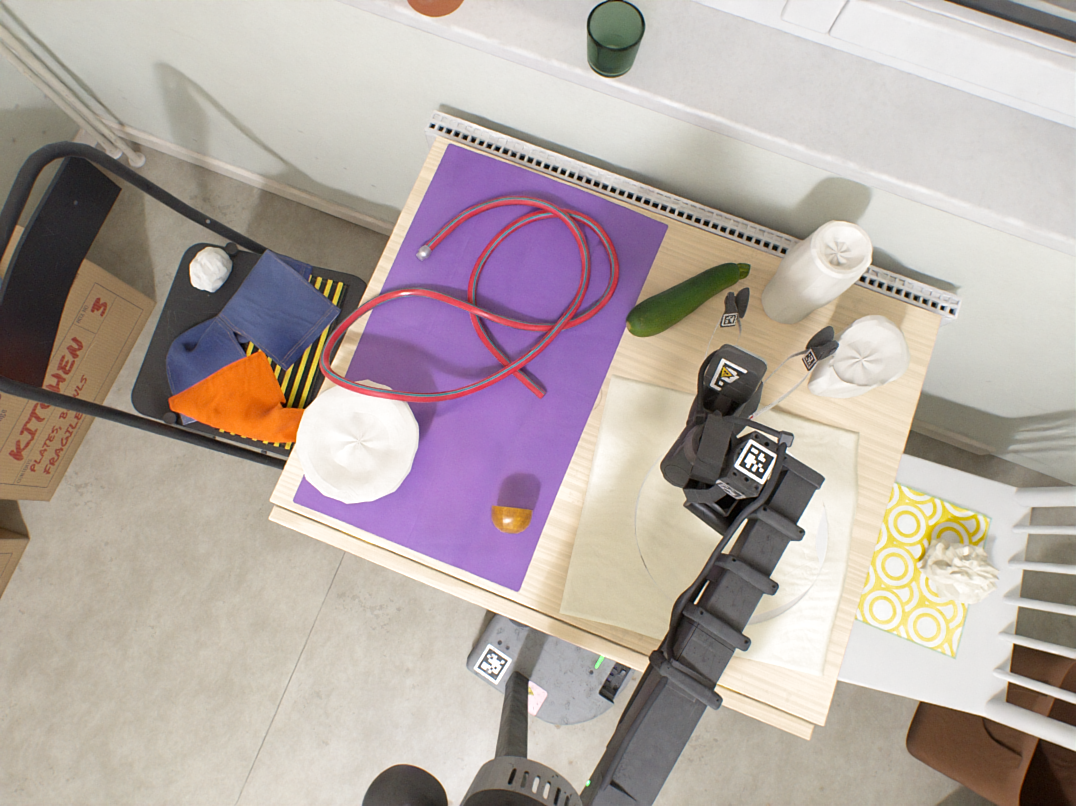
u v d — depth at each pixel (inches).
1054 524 64.62
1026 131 33.38
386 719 61.43
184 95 57.62
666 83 33.91
